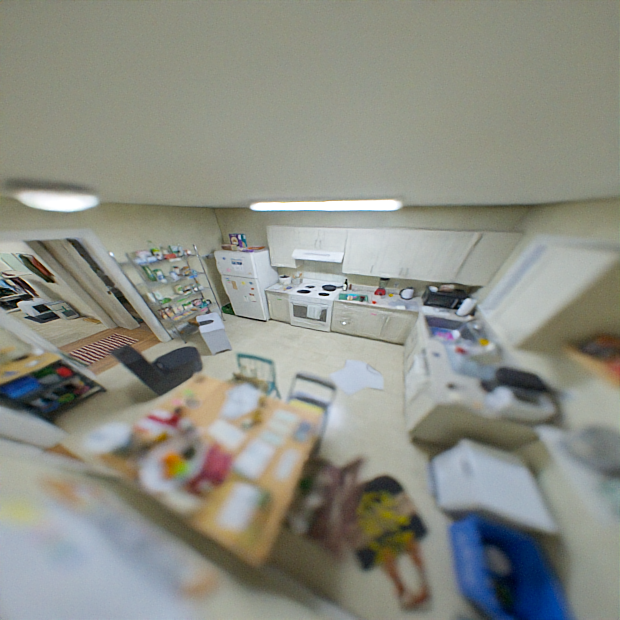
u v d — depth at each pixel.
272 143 0.378
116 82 0.208
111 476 1.233
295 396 1.768
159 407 1.389
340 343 3.141
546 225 1.688
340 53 0.169
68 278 2.845
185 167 0.570
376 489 1.437
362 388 2.318
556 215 1.612
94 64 0.183
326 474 1.234
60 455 1.648
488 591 0.877
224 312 4.064
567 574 0.901
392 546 1.190
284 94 0.226
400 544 1.197
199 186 0.933
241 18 0.140
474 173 0.616
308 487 1.065
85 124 0.305
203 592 0.558
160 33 0.152
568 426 1.064
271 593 0.831
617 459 0.744
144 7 0.133
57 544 0.440
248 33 0.151
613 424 0.901
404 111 0.260
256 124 0.300
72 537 0.506
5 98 0.238
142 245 2.487
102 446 0.956
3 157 0.485
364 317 2.945
